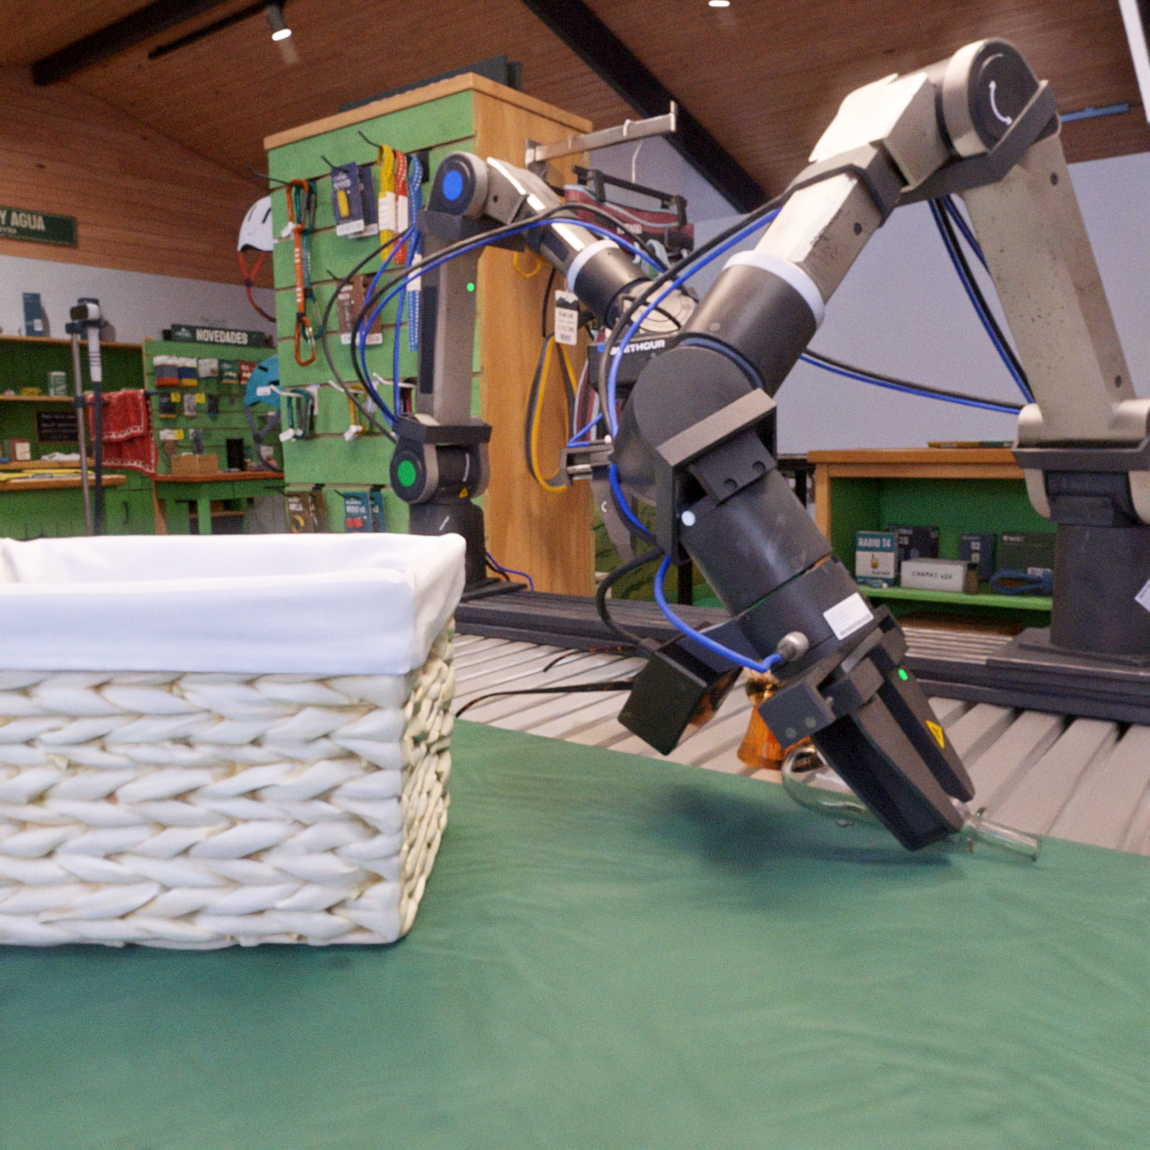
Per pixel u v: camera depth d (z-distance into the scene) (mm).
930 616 3391
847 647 459
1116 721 662
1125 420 639
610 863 451
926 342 3640
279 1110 285
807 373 3920
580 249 892
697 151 6074
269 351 6100
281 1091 294
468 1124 278
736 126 6041
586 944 378
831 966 359
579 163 1953
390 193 1714
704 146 6137
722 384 461
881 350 3740
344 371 1969
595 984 350
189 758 359
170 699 354
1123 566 669
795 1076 297
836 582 457
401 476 1041
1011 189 589
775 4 4892
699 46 5312
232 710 354
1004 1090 288
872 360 3764
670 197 1810
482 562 1108
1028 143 537
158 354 5520
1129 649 674
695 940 380
